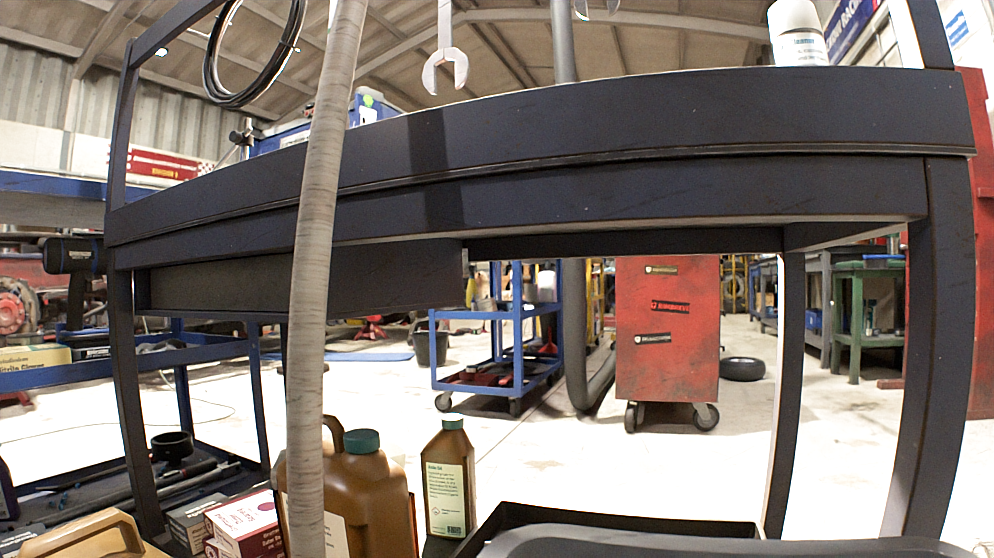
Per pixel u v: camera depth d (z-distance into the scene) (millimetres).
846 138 238
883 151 228
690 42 6544
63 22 3922
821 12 3280
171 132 6487
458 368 3395
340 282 530
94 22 4250
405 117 366
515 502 824
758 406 2004
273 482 804
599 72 8794
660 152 289
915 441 232
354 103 4248
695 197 288
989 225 1249
